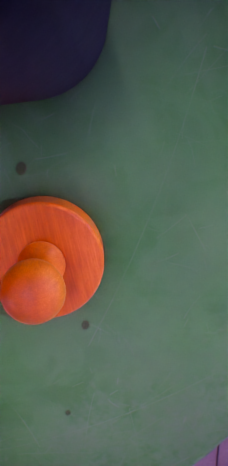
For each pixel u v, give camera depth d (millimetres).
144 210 245
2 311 263
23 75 70
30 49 55
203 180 240
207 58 220
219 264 256
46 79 100
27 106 226
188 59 220
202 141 233
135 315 266
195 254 254
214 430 296
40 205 226
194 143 234
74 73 144
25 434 293
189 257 255
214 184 241
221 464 1273
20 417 289
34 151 233
